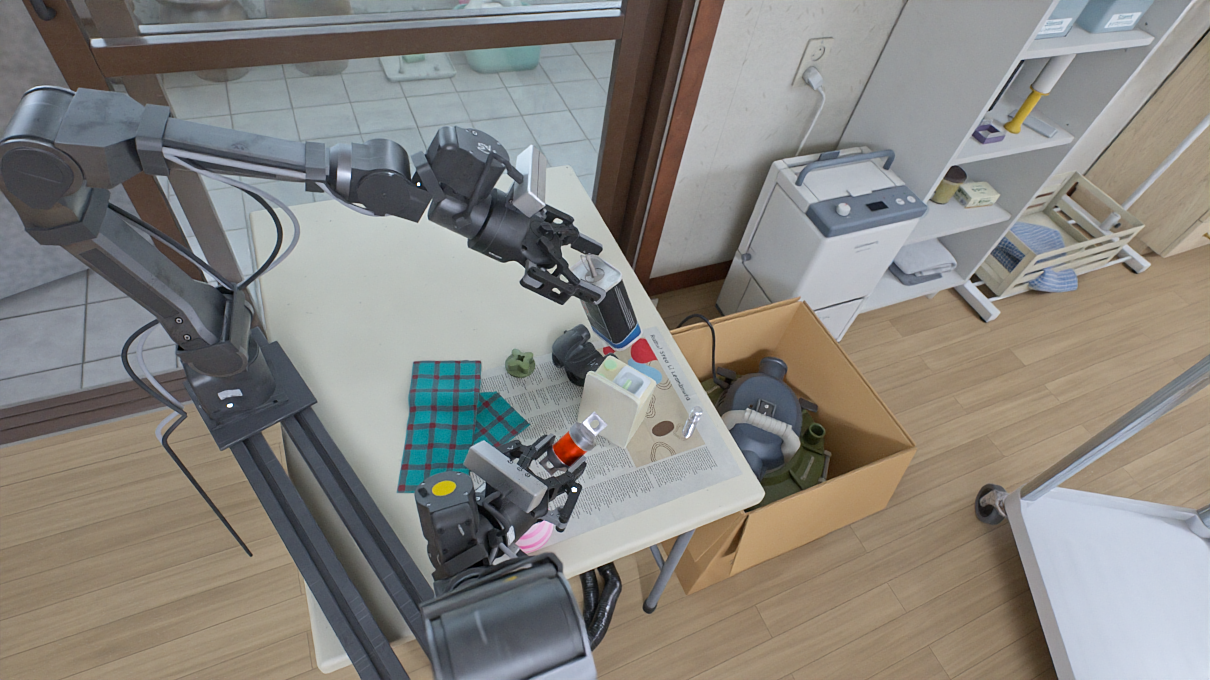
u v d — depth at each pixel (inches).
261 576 53.40
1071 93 66.77
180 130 22.97
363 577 31.54
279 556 54.58
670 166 63.93
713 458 38.59
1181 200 93.29
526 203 26.54
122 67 39.84
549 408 39.10
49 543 52.62
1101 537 60.22
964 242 82.09
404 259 44.96
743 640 55.83
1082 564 58.08
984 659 57.84
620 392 34.40
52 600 50.14
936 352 80.99
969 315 86.21
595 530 34.75
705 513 36.32
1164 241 96.36
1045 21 50.23
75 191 22.18
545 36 49.71
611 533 34.77
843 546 62.69
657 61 57.10
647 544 35.27
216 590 52.26
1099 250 88.58
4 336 63.61
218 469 58.46
